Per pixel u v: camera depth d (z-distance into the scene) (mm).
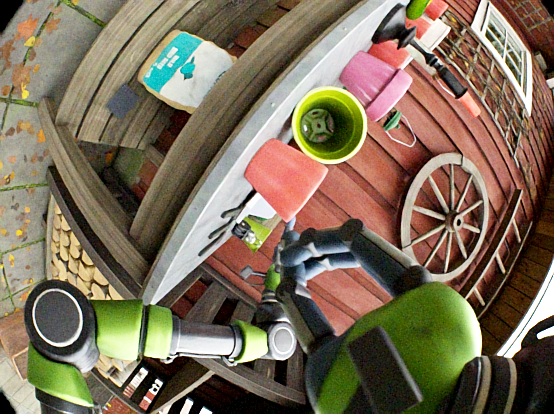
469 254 759
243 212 468
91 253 450
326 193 819
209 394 1084
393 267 83
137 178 865
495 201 756
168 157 268
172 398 588
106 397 1525
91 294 578
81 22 197
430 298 60
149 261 285
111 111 440
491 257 713
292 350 305
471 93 676
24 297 380
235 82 247
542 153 584
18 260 342
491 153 717
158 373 1056
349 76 340
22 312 337
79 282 520
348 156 292
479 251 807
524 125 633
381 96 317
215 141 262
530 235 762
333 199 821
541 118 547
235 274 898
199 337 231
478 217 780
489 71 576
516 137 650
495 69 601
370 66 306
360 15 183
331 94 269
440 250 823
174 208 279
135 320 174
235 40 732
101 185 314
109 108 424
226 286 843
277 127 267
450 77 272
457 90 281
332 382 61
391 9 219
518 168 700
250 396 953
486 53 573
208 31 541
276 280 359
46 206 493
